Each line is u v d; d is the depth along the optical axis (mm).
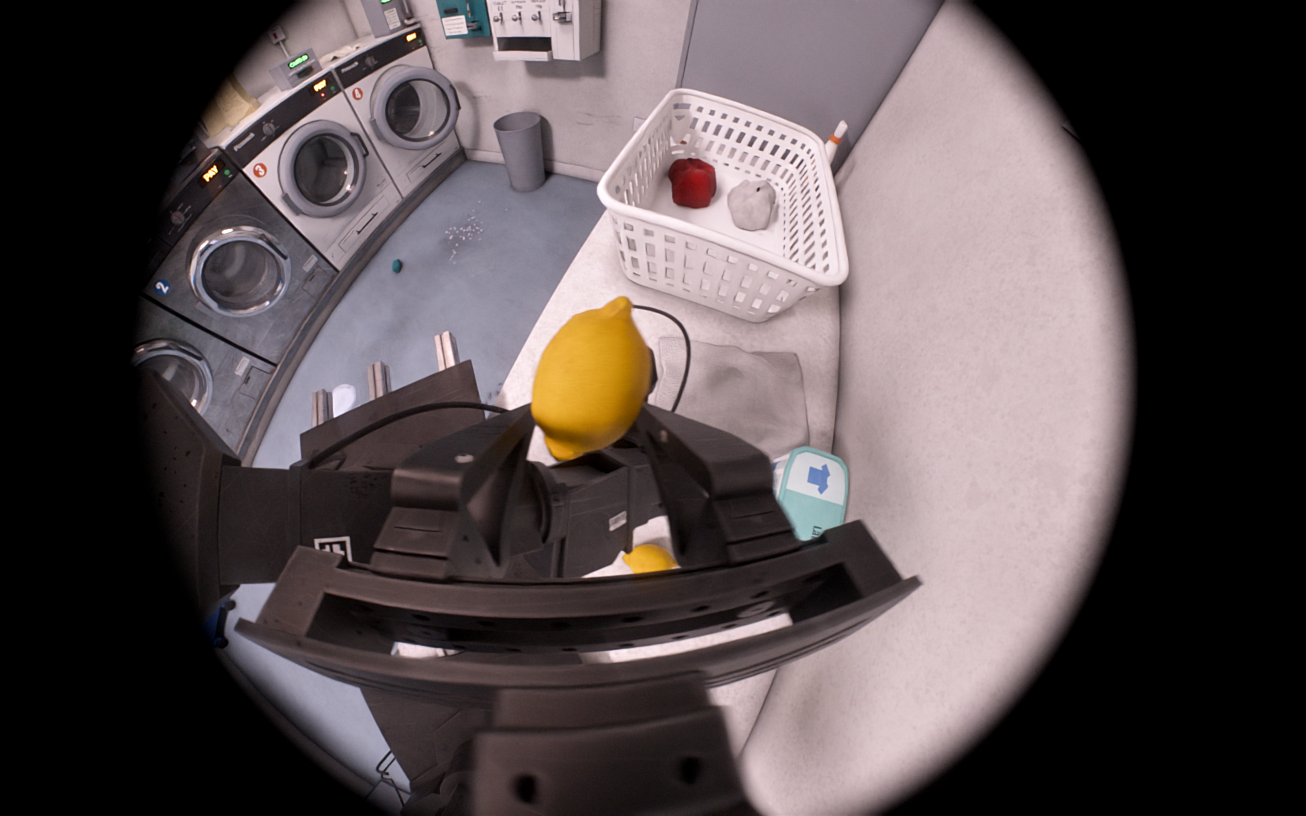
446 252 1629
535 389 113
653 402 488
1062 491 114
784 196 680
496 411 179
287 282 967
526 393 474
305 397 1217
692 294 535
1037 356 166
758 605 61
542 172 1822
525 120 1573
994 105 200
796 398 507
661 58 1091
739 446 85
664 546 409
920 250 376
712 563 61
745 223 639
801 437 467
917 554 240
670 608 51
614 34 1023
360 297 1471
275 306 1040
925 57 336
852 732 177
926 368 325
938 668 146
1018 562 129
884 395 399
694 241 396
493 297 1535
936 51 299
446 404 157
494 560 86
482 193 1844
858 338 513
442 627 50
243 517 51
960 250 288
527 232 1723
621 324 114
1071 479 109
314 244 1154
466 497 66
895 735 136
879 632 233
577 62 1196
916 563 236
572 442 114
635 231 415
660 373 507
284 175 809
